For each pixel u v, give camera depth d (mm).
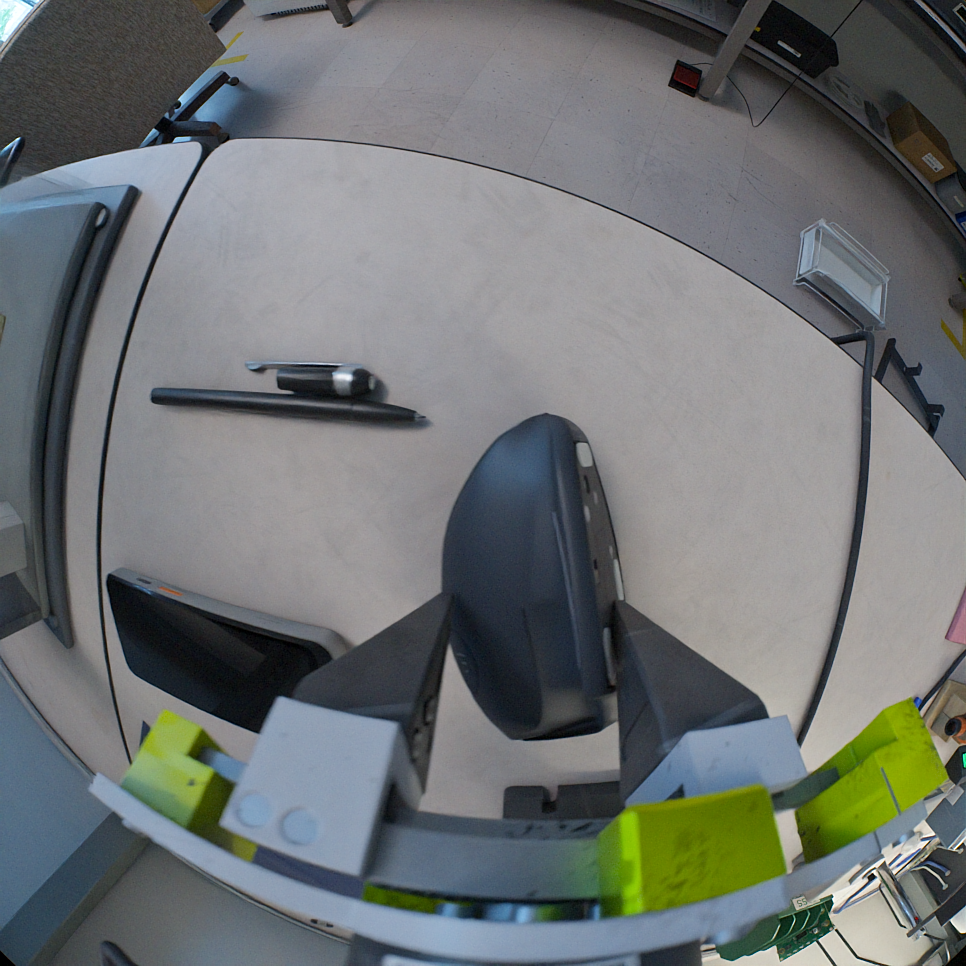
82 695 207
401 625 101
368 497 153
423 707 79
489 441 146
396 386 146
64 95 267
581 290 136
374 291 142
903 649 140
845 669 145
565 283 136
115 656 187
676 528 144
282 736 52
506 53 863
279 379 139
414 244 138
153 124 681
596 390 140
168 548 167
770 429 136
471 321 141
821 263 836
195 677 158
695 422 138
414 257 139
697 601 147
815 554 140
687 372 136
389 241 139
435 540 153
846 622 142
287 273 144
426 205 136
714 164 870
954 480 124
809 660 146
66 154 447
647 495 144
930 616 135
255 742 180
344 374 137
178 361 153
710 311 132
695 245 922
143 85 496
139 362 155
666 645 91
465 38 859
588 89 867
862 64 424
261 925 218
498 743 164
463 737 165
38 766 204
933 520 129
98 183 144
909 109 375
